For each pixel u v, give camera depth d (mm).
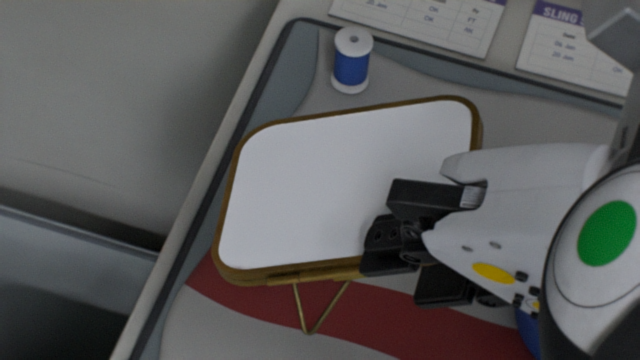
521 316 1125
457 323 1141
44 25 1644
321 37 1290
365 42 1230
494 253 740
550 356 548
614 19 735
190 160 1734
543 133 1244
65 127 1761
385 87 1263
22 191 1879
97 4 1594
